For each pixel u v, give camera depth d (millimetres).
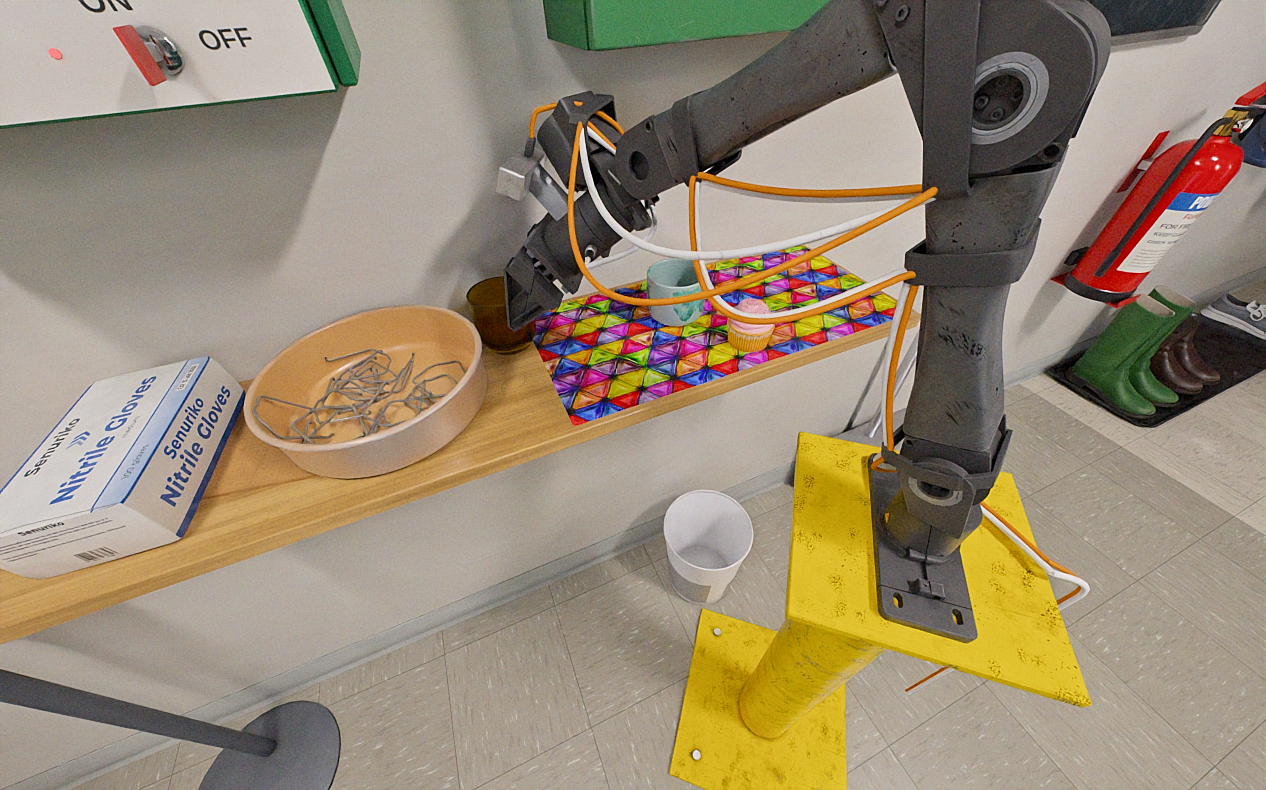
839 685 653
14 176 392
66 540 370
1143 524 1340
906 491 369
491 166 537
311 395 546
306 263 525
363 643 1101
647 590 1254
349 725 1052
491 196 559
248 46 262
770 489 1477
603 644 1157
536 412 519
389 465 446
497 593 1208
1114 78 878
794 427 1287
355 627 1049
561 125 427
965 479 327
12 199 400
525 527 1065
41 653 734
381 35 427
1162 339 1615
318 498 444
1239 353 1869
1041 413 1675
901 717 1023
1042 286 1343
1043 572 411
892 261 971
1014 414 1676
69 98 248
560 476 990
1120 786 925
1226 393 1713
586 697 1074
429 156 506
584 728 1031
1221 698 1026
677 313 600
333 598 947
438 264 587
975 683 1065
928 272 275
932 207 259
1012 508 459
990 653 365
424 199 531
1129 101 943
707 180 338
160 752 1028
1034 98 201
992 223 244
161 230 454
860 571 418
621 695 1075
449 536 969
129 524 380
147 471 394
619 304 679
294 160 461
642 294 697
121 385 479
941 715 1023
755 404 1123
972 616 377
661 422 1012
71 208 418
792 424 1271
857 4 231
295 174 468
